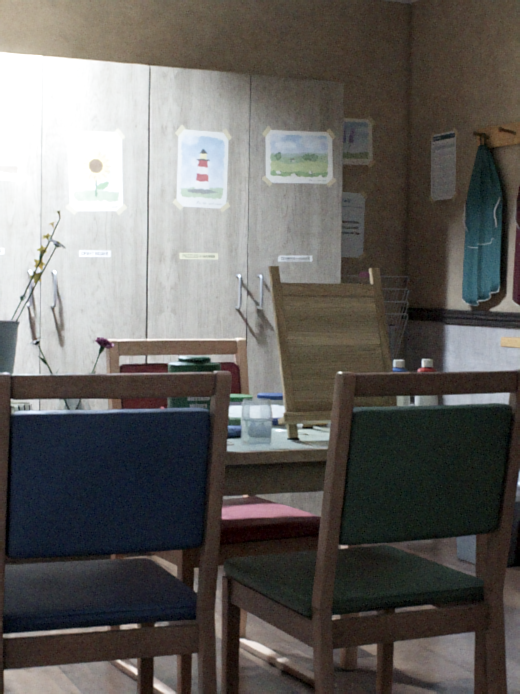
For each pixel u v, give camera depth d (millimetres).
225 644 2954
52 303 4943
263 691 3474
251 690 3481
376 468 2525
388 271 6112
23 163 4869
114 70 4991
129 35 5548
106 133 4991
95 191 4986
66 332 4971
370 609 2648
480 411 2602
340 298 3034
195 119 5133
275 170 5282
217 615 4263
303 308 2989
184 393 2411
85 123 4957
